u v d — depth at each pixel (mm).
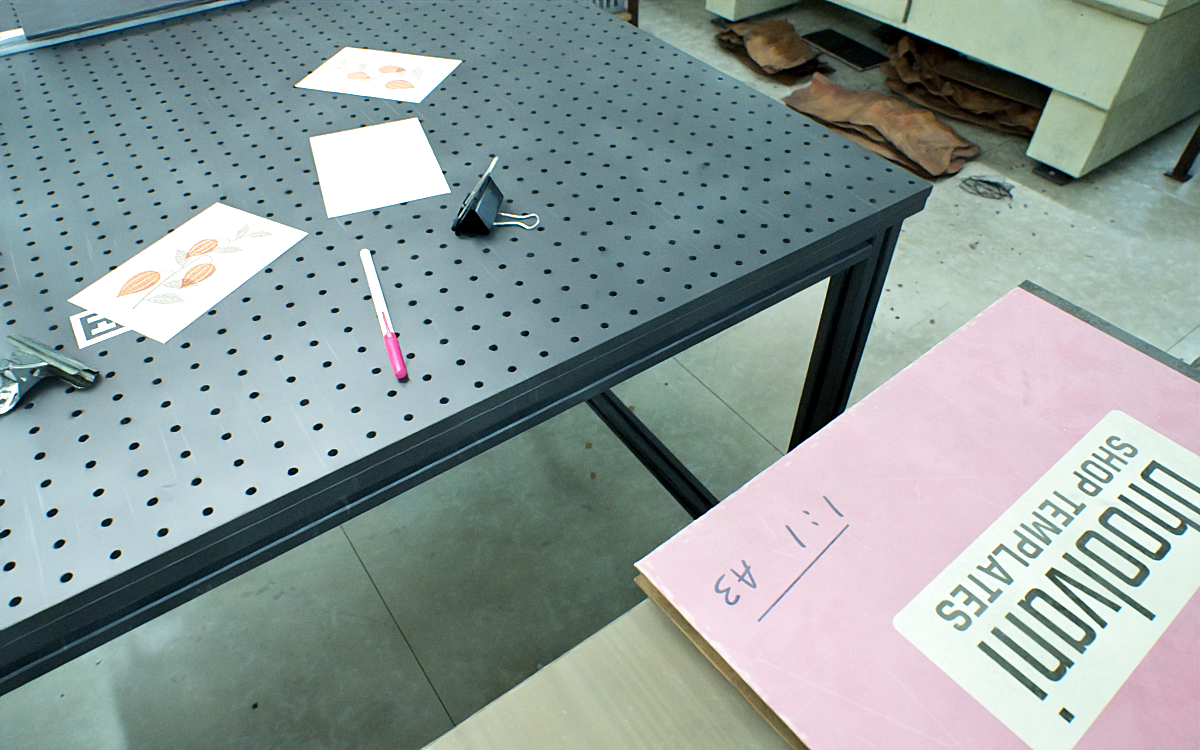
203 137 762
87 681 1275
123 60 897
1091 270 2015
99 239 645
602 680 405
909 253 2076
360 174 706
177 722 1227
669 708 395
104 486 460
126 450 480
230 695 1257
